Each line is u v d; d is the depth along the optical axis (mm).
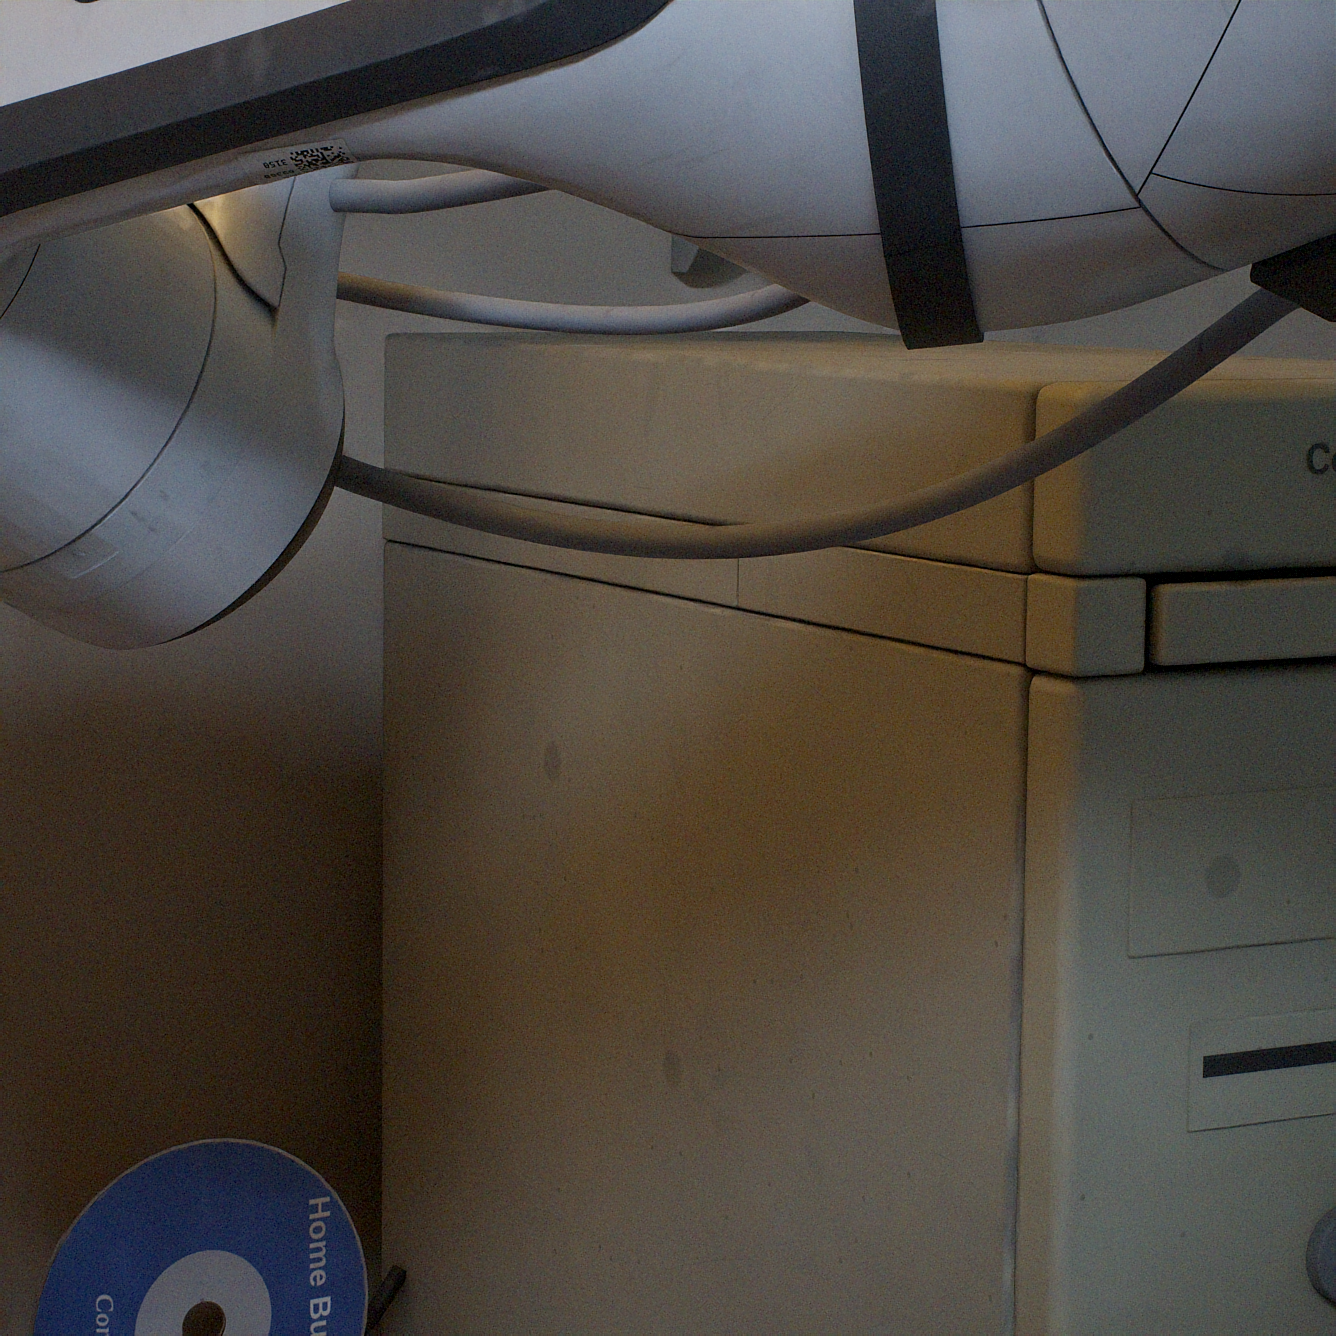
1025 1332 924
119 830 1278
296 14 669
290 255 803
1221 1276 934
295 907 1312
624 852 1103
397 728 1246
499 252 1320
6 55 694
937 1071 954
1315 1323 951
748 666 1032
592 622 1115
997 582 919
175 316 768
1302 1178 943
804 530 811
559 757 1139
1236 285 1468
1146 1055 915
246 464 787
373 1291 1343
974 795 933
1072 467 889
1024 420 906
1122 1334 921
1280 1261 943
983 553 924
